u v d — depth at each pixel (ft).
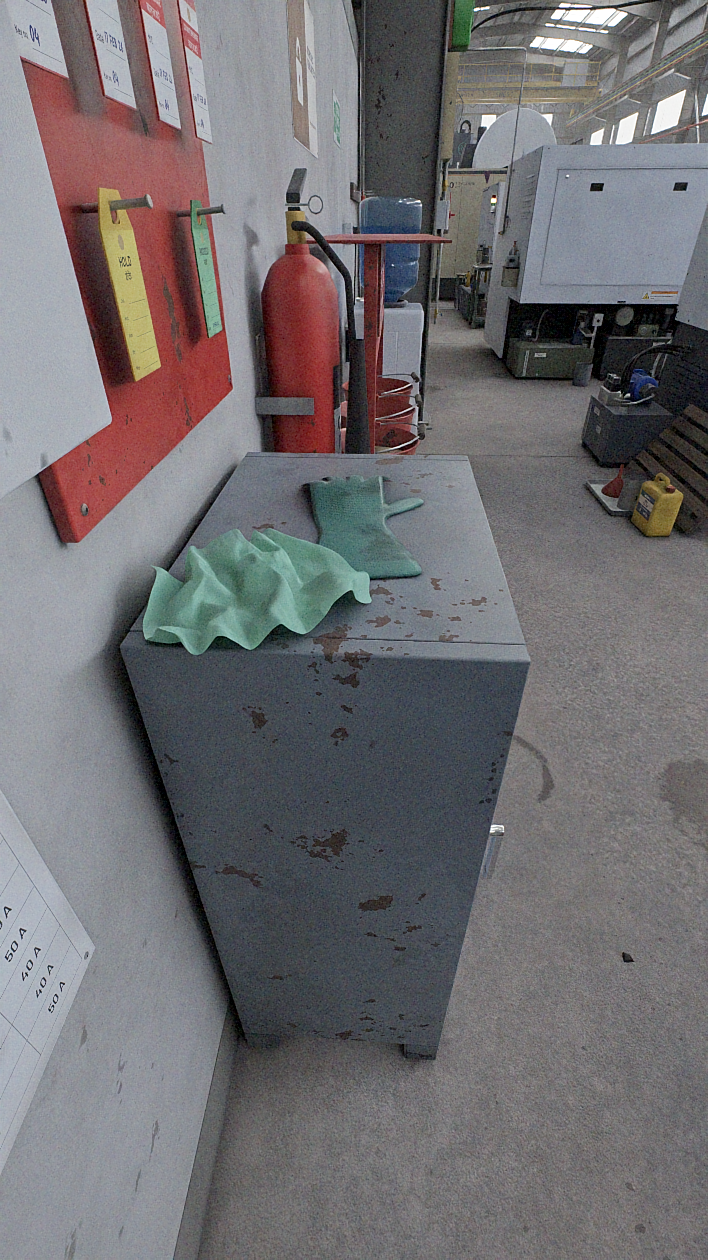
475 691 1.607
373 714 1.687
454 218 35.438
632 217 15.635
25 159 0.642
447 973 2.699
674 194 15.287
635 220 15.671
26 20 1.016
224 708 1.710
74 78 1.309
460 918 2.379
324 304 3.144
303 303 3.092
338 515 2.256
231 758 1.848
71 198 1.312
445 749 1.759
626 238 15.923
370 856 2.141
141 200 1.339
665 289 16.608
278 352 3.270
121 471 1.603
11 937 1.252
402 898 2.311
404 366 8.412
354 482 2.365
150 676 1.649
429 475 2.673
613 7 9.668
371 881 2.247
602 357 17.993
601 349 18.102
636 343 17.636
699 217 15.547
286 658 1.576
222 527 2.215
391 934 2.500
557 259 16.313
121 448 1.598
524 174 16.964
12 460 0.637
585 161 15.010
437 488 2.540
